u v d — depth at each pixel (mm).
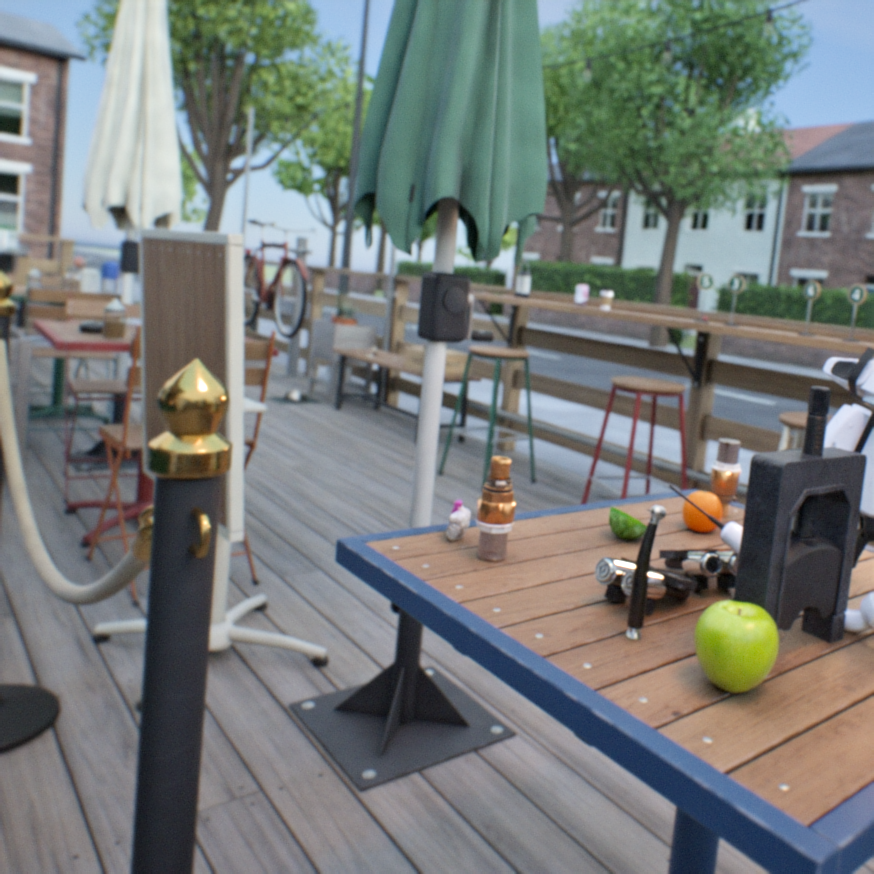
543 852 1549
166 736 648
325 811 1598
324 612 2506
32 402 5114
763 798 570
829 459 802
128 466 3865
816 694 734
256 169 13797
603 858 1550
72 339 2659
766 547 761
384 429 5476
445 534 1074
